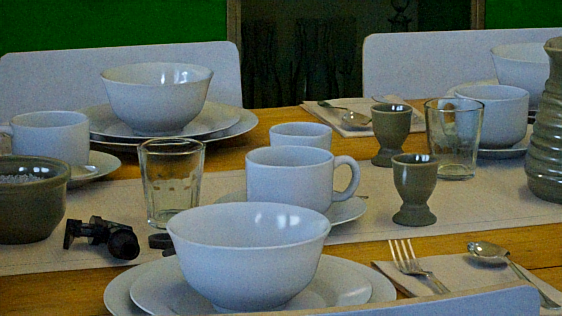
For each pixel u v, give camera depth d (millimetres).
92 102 2274
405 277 1526
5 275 1551
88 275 1556
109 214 1753
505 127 1964
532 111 2113
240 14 3087
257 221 1480
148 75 2112
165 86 1985
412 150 2026
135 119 2014
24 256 1609
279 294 1382
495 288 1277
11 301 1482
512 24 3243
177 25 3059
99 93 2276
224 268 1364
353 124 2100
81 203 1794
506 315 1287
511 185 1867
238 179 1891
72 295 1499
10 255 1612
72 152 1832
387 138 1935
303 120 2185
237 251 1351
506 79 2169
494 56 2173
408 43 2384
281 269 1368
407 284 1505
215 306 1419
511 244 1652
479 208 1776
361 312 1238
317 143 1796
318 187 1665
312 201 1665
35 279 1543
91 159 1917
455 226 1709
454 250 1633
